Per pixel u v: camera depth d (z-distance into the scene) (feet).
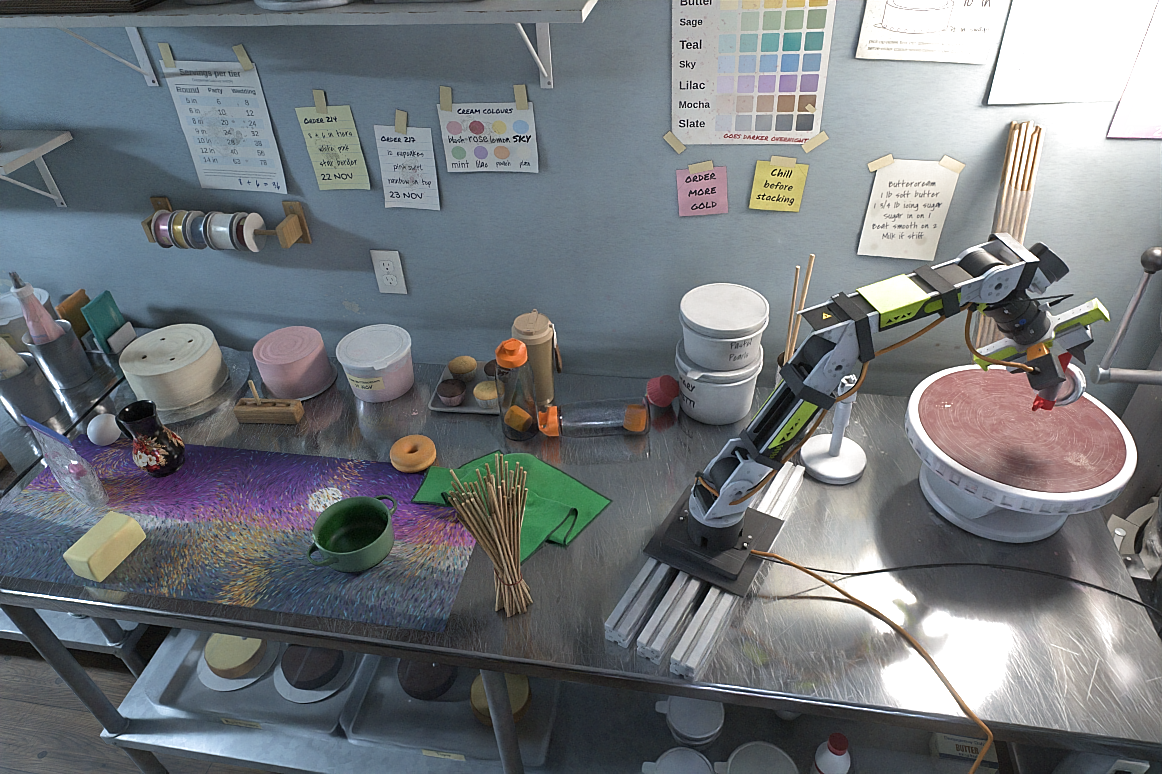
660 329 5.897
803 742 5.652
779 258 5.351
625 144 5.034
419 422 5.546
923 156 4.750
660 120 4.895
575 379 5.853
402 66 4.969
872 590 4.232
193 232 5.724
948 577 4.275
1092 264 4.989
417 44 4.864
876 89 4.557
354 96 5.153
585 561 4.487
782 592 4.251
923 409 4.537
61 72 5.422
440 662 4.132
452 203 5.530
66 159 5.875
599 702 5.975
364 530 4.719
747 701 3.844
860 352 3.592
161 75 5.303
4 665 7.635
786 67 4.563
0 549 4.779
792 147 4.856
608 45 4.666
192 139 5.563
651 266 5.567
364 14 4.047
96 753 6.876
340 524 4.702
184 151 5.649
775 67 4.574
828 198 5.022
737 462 4.112
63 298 6.803
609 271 5.655
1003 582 4.231
